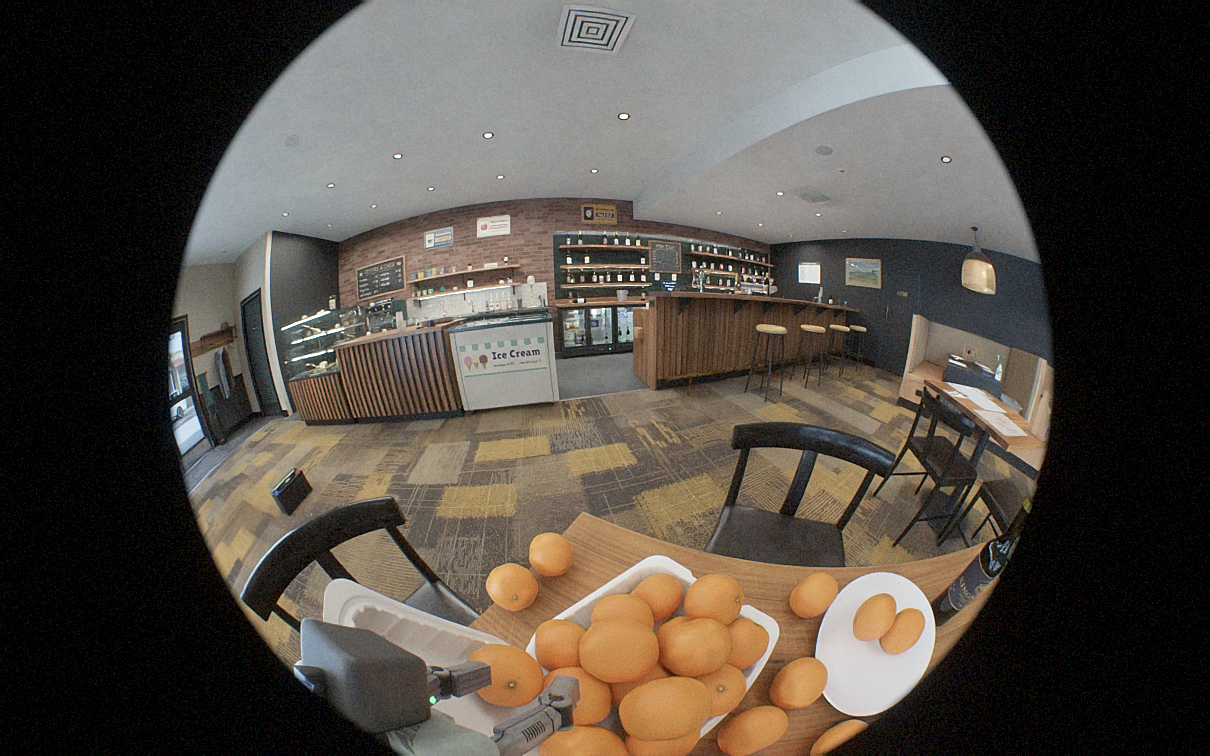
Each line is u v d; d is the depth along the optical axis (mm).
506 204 3699
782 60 508
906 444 677
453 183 2546
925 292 1799
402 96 653
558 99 1339
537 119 1604
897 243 2116
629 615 140
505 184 3029
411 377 1880
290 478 614
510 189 3251
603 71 1012
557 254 4230
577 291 4523
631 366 3698
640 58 852
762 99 1048
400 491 1117
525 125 1670
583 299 4154
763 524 538
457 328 1952
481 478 1379
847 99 431
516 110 1393
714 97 1210
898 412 1580
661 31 550
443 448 1652
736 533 531
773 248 5323
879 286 2767
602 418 2191
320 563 144
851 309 3191
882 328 2877
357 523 256
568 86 1174
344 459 1236
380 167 1427
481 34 401
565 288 4448
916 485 695
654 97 1342
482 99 1107
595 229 4282
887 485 846
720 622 116
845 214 2234
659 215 4106
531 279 3975
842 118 622
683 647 96
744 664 84
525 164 2527
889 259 2401
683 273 4986
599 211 4191
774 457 1454
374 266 3164
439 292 3799
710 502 1175
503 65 775
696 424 2010
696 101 1320
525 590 186
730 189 2595
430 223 3360
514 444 1784
